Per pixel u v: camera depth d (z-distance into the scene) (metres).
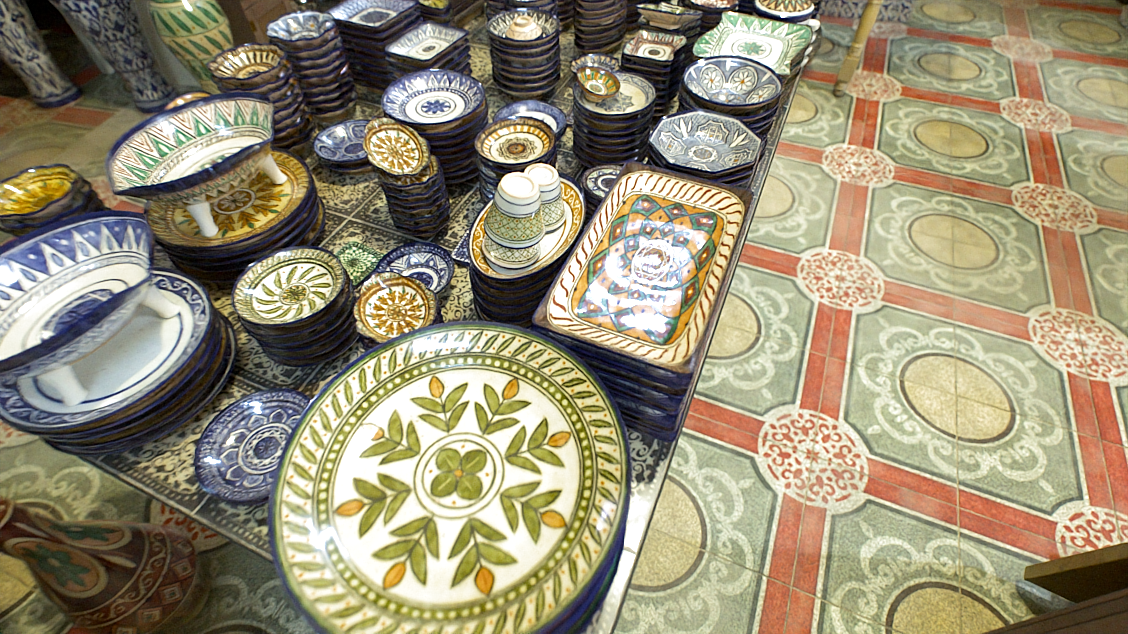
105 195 2.058
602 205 0.647
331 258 0.675
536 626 0.369
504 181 0.564
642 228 0.646
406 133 0.792
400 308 0.610
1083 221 1.885
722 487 1.308
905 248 1.814
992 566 1.187
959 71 2.555
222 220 0.765
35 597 1.177
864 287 1.707
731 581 1.176
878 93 2.441
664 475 0.598
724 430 1.403
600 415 0.473
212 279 0.763
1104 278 1.716
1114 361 1.518
